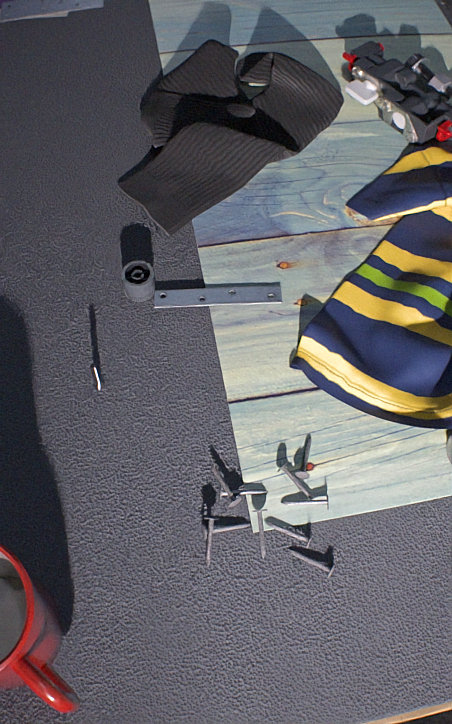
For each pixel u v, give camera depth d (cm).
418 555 46.4
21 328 54.9
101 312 55.6
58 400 52.0
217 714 41.6
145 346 54.2
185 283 56.9
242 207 60.4
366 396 50.9
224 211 60.2
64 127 65.7
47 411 51.5
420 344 51.2
